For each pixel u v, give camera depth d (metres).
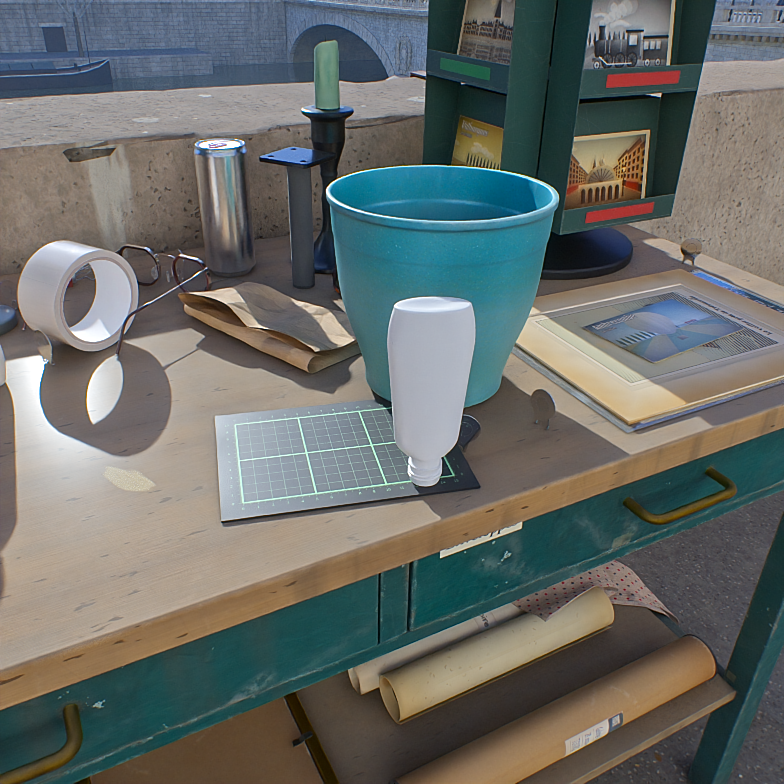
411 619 0.574
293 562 0.458
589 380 0.655
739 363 0.689
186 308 0.753
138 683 0.470
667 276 0.878
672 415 0.618
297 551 0.467
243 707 0.531
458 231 0.505
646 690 0.938
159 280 0.850
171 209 0.933
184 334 0.731
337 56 0.798
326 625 0.530
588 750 0.922
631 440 0.584
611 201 0.869
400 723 0.936
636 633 1.085
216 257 0.848
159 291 0.822
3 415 0.596
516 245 0.527
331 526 0.488
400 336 0.464
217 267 0.854
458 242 0.509
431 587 0.567
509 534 0.583
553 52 0.757
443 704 0.958
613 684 0.936
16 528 0.480
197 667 0.488
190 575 0.447
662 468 0.592
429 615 0.582
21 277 0.655
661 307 0.796
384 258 0.529
